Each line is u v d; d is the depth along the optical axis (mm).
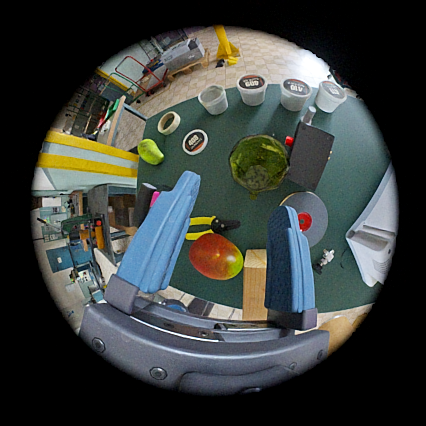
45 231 1307
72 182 392
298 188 227
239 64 862
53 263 1445
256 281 190
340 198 185
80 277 2192
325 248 206
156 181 373
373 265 83
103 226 590
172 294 1507
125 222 1006
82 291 2282
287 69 660
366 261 105
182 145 327
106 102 2375
